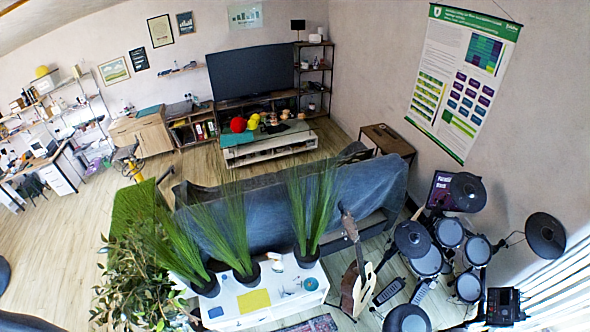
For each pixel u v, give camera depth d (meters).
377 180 1.508
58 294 1.447
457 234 1.231
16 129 1.886
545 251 0.752
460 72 1.374
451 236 1.240
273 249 1.633
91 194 2.594
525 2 0.688
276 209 1.326
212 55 2.640
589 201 0.629
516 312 0.708
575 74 0.586
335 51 3.123
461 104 1.468
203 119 3.008
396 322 1.089
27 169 1.950
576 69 0.572
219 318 1.097
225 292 1.222
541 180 0.936
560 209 0.815
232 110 3.508
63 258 1.776
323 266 1.928
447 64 1.466
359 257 1.184
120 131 2.601
